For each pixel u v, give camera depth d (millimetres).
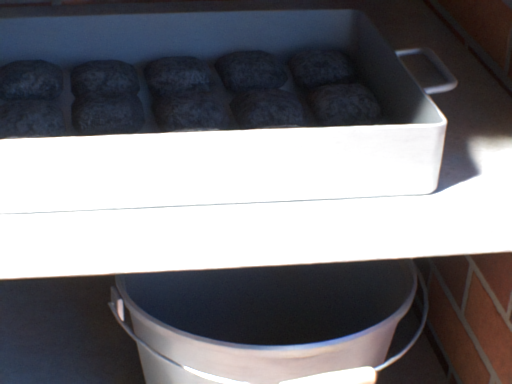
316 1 1356
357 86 1041
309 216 904
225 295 1316
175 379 1115
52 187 880
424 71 1175
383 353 1144
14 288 1521
